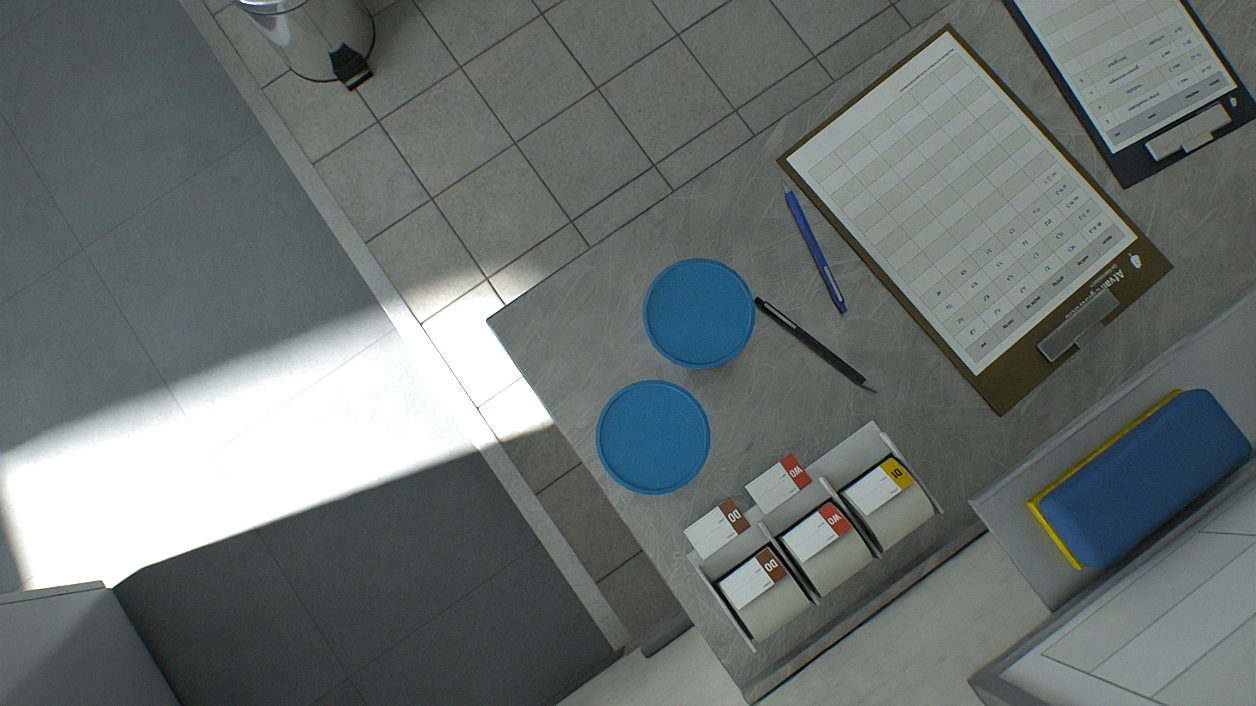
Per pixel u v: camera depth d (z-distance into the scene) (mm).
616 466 799
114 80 1902
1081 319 865
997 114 904
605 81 1892
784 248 889
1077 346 869
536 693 1710
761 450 860
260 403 1796
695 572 843
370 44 1891
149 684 1636
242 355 1811
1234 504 485
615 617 1727
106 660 1570
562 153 1869
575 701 1524
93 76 1904
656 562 845
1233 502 489
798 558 773
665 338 816
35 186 1868
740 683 828
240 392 1800
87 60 1909
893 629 737
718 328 817
